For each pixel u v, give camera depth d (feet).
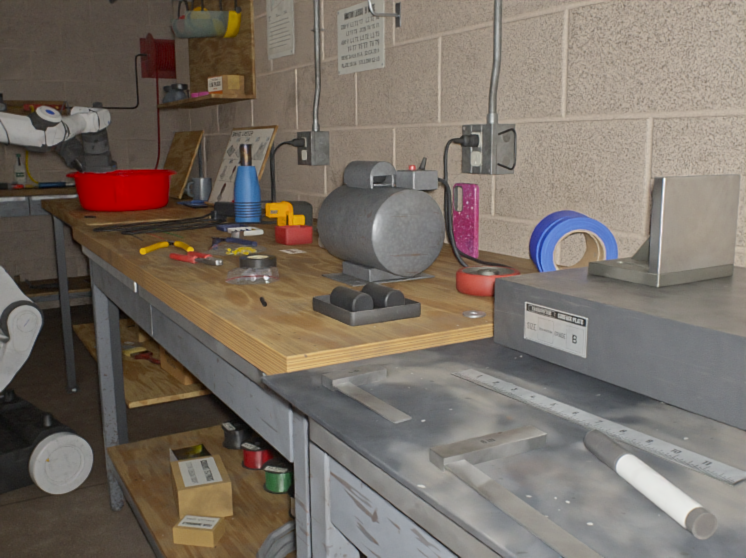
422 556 1.890
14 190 14.569
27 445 7.851
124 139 17.399
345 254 4.235
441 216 4.030
